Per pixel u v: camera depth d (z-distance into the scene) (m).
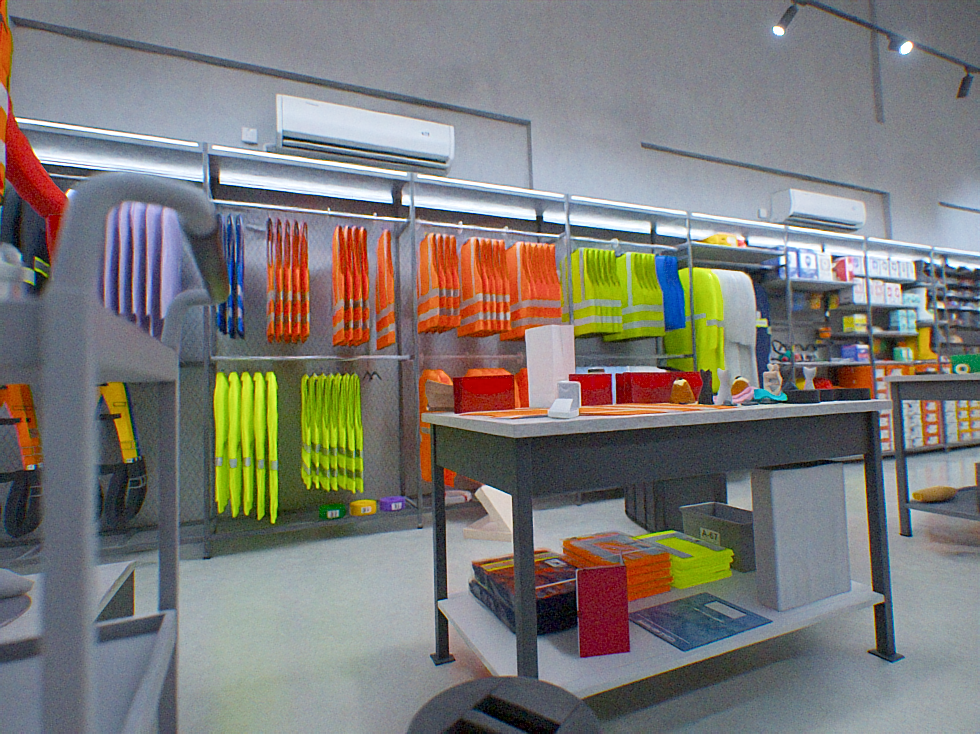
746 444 1.387
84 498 0.330
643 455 1.248
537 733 0.807
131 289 2.682
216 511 3.114
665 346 4.558
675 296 4.001
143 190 0.362
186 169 3.094
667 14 4.983
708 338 4.111
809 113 5.645
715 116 5.065
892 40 4.012
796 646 1.642
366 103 3.746
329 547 2.849
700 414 1.269
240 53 3.360
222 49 3.318
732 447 1.366
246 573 2.475
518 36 4.214
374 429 3.563
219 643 1.782
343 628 1.866
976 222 7.047
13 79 2.935
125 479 2.889
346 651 1.700
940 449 5.804
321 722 1.337
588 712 0.716
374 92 3.745
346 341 3.123
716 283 4.125
